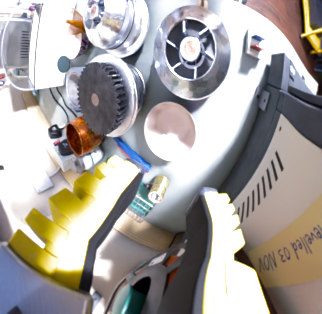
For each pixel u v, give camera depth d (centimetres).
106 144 34.5
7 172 19.7
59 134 38.3
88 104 20.2
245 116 16.4
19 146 36.7
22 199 15.7
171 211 24.2
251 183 7.2
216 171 19.0
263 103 12.5
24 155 34.8
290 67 5.5
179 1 22.3
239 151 16.6
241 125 16.8
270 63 12.2
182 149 20.0
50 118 56.9
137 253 15.5
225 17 17.9
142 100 23.3
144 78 27.2
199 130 21.4
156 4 24.8
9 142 33.6
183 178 22.9
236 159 16.8
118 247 17.6
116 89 16.9
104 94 18.1
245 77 16.5
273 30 11.6
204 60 15.1
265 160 6.5
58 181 34.5
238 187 10.3
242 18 16.0
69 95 35.6
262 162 7.1
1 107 46.9
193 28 15.6
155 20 25.2
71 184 34.7
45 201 23.5
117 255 13.6
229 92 18.3
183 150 19.6
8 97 59.2
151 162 27.1
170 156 20.3
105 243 18.2
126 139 30.6
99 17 19.4
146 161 27.8
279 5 38.2
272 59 11.4
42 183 28.7
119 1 18.1
